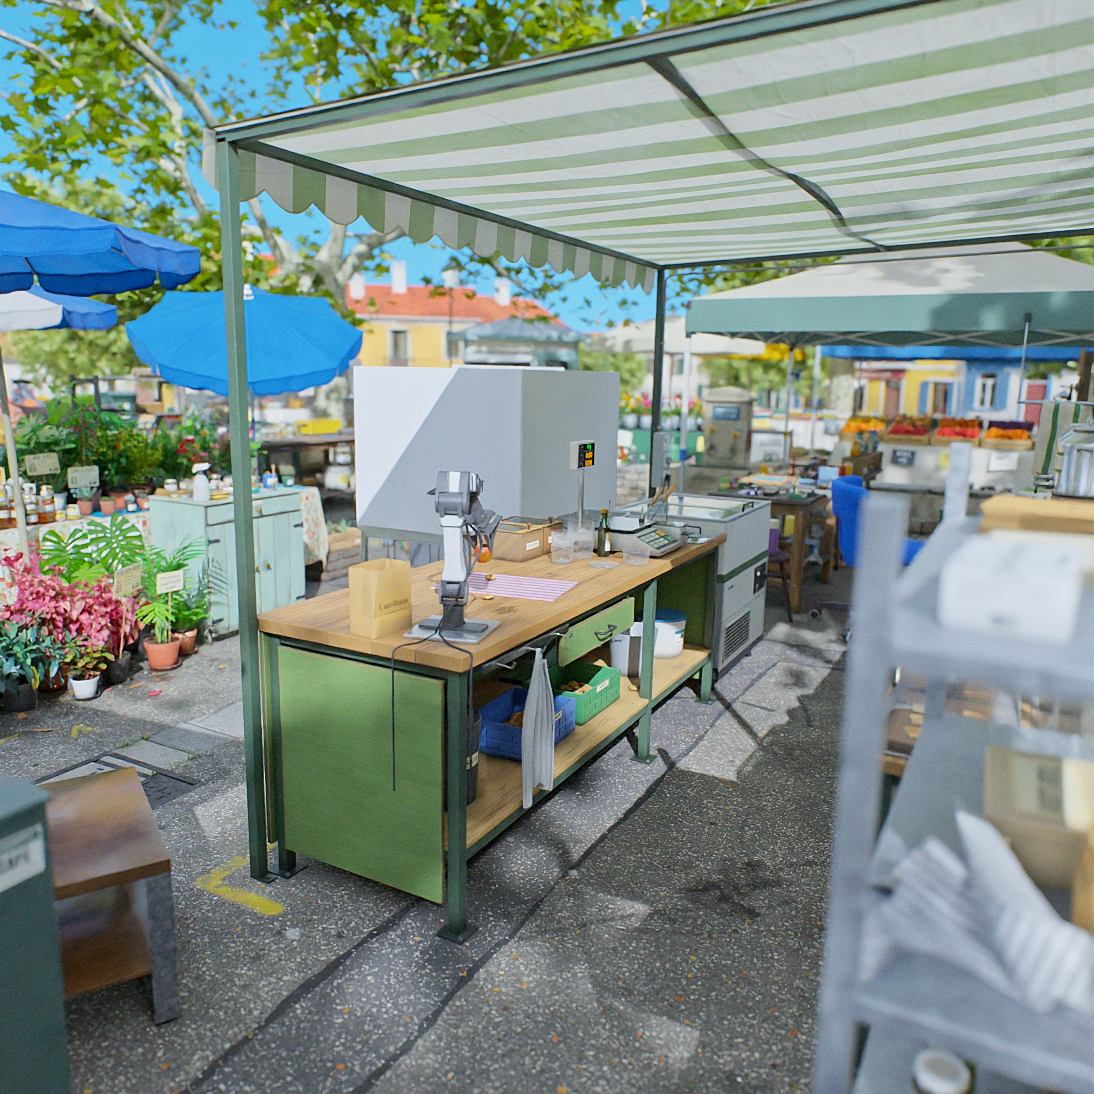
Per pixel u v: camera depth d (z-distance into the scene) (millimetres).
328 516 10021
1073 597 893
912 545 5704
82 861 2159
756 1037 2242
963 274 5991
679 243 4387
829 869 3016
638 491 11105
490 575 3317
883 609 894
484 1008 2325
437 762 2528
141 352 6567
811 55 1938
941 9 1734
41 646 4284
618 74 2059
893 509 875
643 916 2734
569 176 2931
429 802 2565
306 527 6584
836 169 2912
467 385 4526
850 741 930
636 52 1891
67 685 4581
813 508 6477
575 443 3821
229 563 5338
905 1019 952
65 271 5282
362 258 12326
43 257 5127
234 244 2532
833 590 6988
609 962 2517
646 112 2281
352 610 2612
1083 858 1071
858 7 1679
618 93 2168
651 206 3629
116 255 5120
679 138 2481
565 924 2687
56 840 2252
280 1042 2195
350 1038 2212
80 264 5198
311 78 7730
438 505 2561
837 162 2757
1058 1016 950
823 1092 1006
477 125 2419
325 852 2802
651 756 3867
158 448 5685
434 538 4779
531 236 4073
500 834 3200
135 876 2143
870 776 926
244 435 2637
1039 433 5398
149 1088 2047
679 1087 2080
